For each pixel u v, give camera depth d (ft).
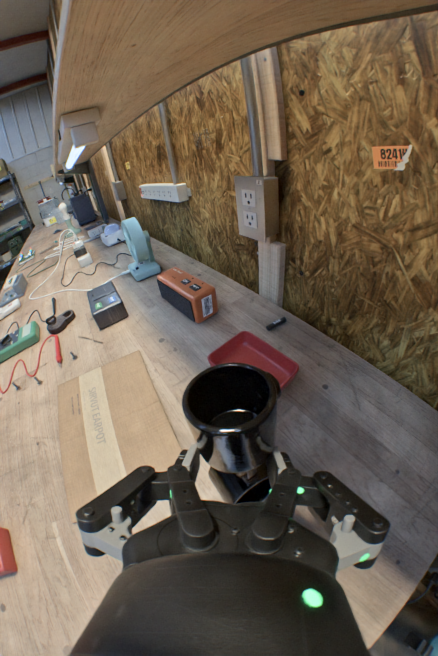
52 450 0.921
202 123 1.378
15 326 1.901
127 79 0.688
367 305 1.065
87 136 1.014
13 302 2.181
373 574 0.351
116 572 0.498
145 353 1.380
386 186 0.704
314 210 1.084
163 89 0.944
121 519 0.252
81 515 0.227
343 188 0.881
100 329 1.636
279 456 0.442
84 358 1.418
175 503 0.268
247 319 1.480
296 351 1.213
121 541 0.212
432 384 0.836
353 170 0.790
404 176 0.614
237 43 0.481
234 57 0.608
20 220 10.031
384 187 0.714
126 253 2.776
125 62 0.519
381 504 0.544
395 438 0.722
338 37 0.419
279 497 0.274
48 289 2.408
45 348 1.560
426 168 0.518
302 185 1.062
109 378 1.242
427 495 0.486
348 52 0.445
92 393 1.171
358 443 0.763
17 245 9.755
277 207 1.197
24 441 0.957
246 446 0.382
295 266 1.406
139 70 0.623
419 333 0.841
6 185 8.637
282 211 1.272
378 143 0.626
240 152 1.276
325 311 1.354
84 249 2.689
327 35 0.441
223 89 1.053
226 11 0.284
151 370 1.269
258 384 0.502
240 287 1.778
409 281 0.804
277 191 1.139
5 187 8.654
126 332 1.563
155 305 1.763
